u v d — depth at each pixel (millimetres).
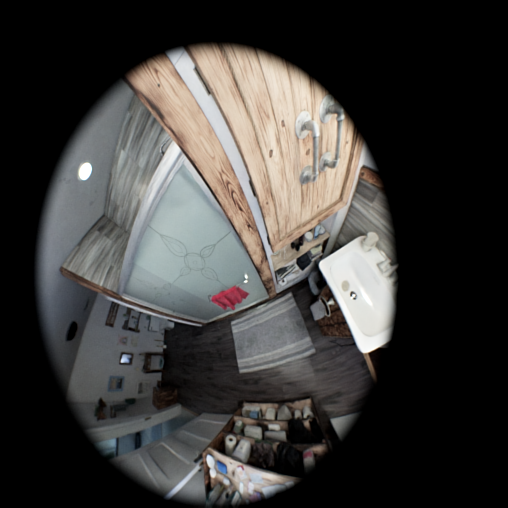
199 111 193
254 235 582
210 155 290
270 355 1226
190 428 1014
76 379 949
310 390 749
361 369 464
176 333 2940
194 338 2359
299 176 327
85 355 1263
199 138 248
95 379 1253
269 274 937
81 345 1258
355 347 576
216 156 294
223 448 589
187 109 184
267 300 1534
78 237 632
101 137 374
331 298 557
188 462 489
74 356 1017
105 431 654
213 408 1401
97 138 349
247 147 261
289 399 854
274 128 219
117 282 979
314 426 407
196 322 1955
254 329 1529
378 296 271
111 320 2032
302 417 633
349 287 439
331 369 683
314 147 200
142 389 1964
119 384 1619
